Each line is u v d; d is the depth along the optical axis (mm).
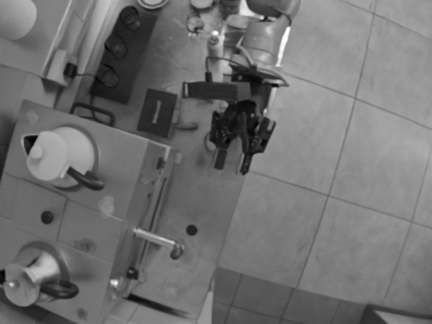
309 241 2018
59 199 724
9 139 845
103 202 728
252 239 2019
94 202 728
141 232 866
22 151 731
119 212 728
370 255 2015
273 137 2034
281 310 2007
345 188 2026
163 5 1145
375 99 2040
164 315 1157
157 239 865
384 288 2009
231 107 689
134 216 822
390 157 2031
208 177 1129
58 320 864
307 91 2041
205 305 1369
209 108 1135
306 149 2032
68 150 630
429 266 2012
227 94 591
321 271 2013
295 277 2013
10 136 846
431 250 2015
